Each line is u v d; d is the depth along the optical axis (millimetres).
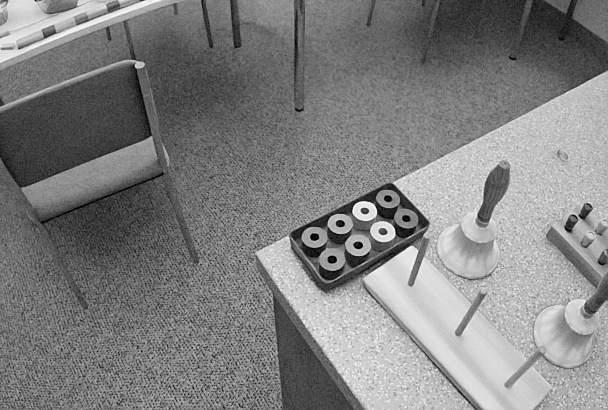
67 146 1132
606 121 785
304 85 2264
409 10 2715
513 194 678
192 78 2304
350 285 591
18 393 1363
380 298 566
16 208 1821
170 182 1411
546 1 2666
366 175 1923
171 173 1930
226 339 1507
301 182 1901
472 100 2217
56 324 1520
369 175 1923
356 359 533
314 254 607
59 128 1079
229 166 1951
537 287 585
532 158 723
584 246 592
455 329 538
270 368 1450
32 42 1267
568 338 502
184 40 2512
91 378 1411
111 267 1662
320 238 604
